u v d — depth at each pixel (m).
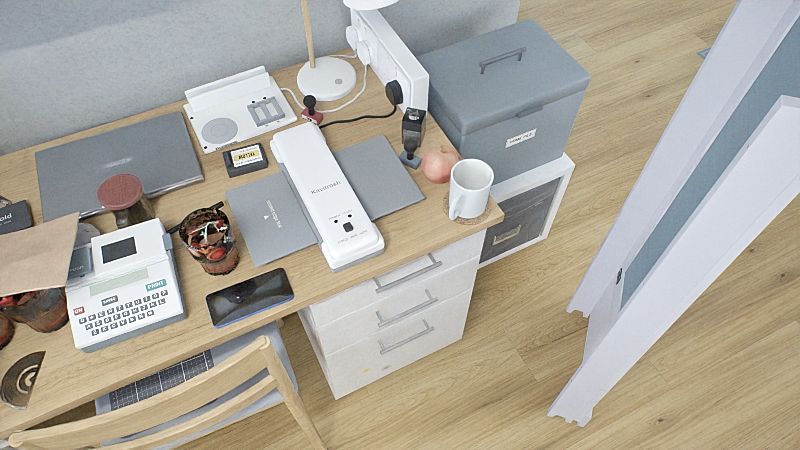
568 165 1.637
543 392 1.686
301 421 1.350
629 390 1.689
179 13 1.202
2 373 0.964
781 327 1.802
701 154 1.115
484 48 1.467
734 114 1.008
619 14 2.720
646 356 1.748
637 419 1.641
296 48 1.402
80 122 1.289
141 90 1.297
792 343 1.772
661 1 2.774
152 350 0.985
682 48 2.574
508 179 1.609
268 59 1.389
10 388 0.948
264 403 1.214
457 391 1.688
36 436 0.842
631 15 2.714
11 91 1.169
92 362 0.973
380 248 1.066
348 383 1.563
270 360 0.983
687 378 1.709
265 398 1.214
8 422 0.918
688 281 0.944
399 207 1.128
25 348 0.989
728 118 1.032
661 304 1.021
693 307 1.842
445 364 1.735
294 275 1.068
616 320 1.123
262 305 1.022
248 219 1.113
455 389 1.691
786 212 2.055
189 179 1.174
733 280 1.898
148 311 0.974
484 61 1.384
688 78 2.461
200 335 1.000
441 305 1.443
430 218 1.141
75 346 0.946
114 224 1.136
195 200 1.170
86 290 0.987
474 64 1.432
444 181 1.162
